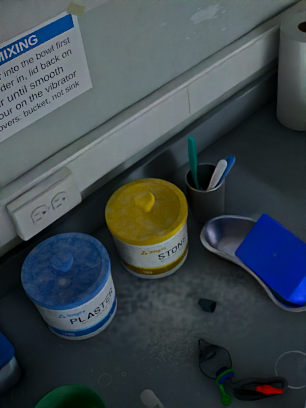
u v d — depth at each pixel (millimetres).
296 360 920
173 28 1027
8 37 788
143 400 851
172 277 1034
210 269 1045
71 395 838
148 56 1015
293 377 901
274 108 1347
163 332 959
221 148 1259
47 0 805
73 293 875
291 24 1173
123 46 959
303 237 1090
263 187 1178
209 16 1083
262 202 1151
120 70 981
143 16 959
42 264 913
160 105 1057
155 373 910
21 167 922
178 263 1033
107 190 1081
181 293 1011
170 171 1202
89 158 986
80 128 978
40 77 859
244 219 1068
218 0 1079
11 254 982
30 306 996
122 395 885
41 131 917
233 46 1161
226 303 996
